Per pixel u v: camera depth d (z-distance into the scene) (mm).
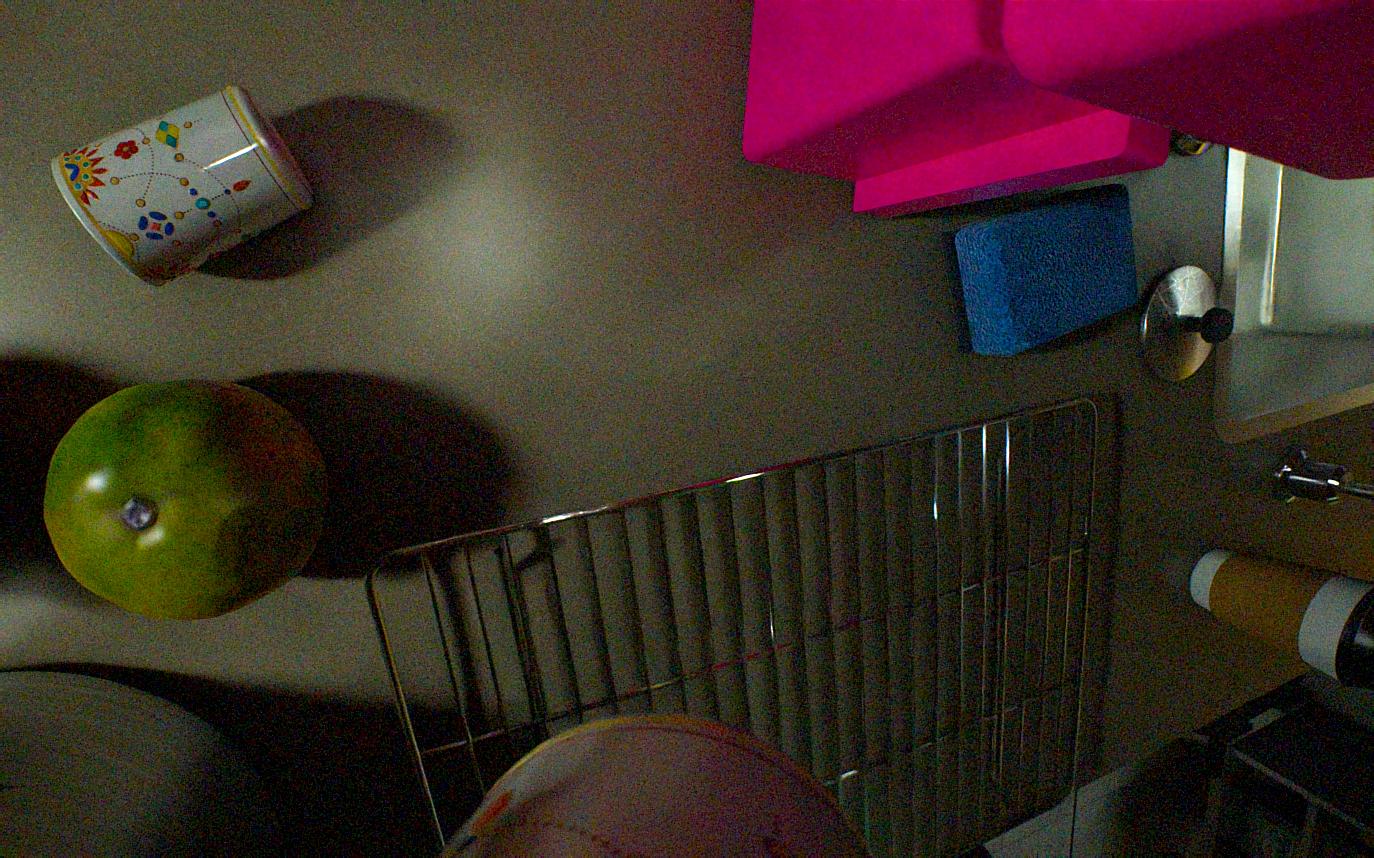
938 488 343
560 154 251
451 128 237
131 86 203
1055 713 413
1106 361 367
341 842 274
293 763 261
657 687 288
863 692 325
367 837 277
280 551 198
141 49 202
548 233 255
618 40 249
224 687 247
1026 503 367
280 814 263
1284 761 1787
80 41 196
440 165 238
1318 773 1729
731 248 281
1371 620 335
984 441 320
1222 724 2120
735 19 262
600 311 268
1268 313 710
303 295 231
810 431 311
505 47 237
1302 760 1780
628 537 268
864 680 352
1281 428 437
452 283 247
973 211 318
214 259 220
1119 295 313
